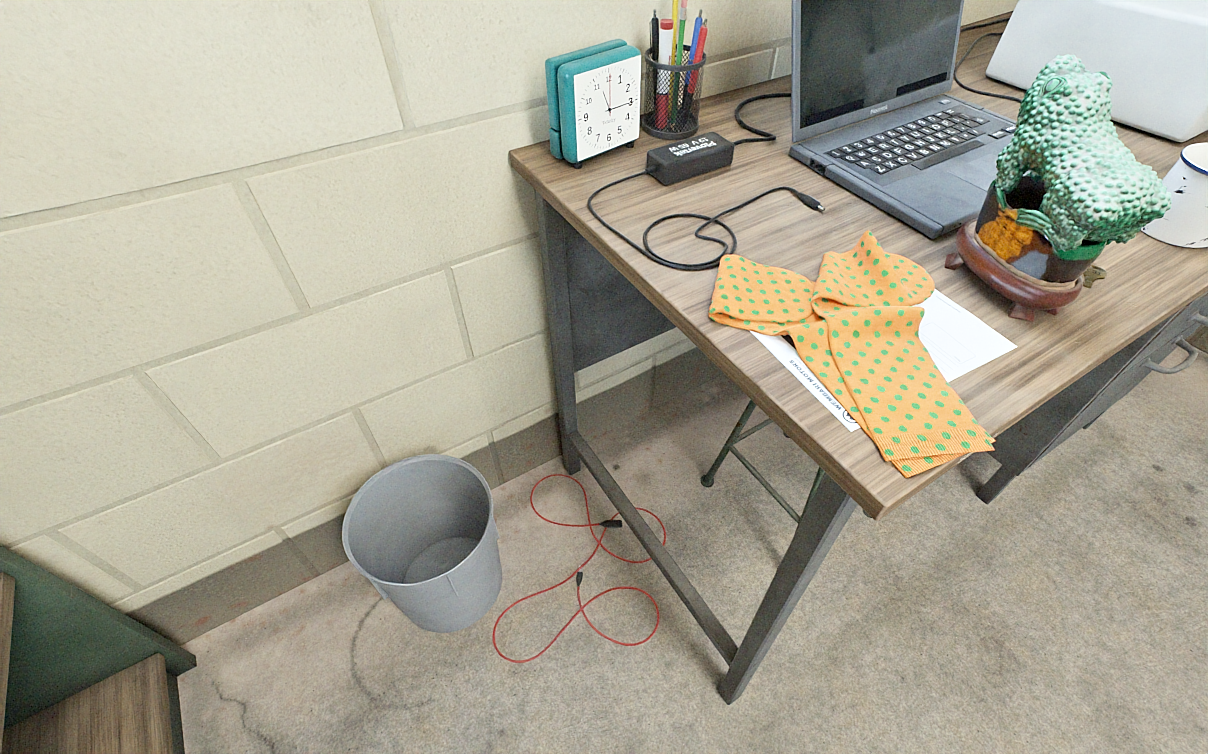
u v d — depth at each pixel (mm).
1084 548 1223
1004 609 1135
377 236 776
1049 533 1245
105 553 863
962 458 477
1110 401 1218
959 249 609
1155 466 1364
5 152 540
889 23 778
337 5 597
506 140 790
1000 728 1000
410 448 1071
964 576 1178
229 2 553
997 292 603
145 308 680
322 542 1102
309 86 628
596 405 1311
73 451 742
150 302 678
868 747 977
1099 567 1196
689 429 1422
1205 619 1132
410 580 1157
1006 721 1007
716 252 644
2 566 735
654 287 604
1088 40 847
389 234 784
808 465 1355
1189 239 649
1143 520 1269
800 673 1053
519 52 724
